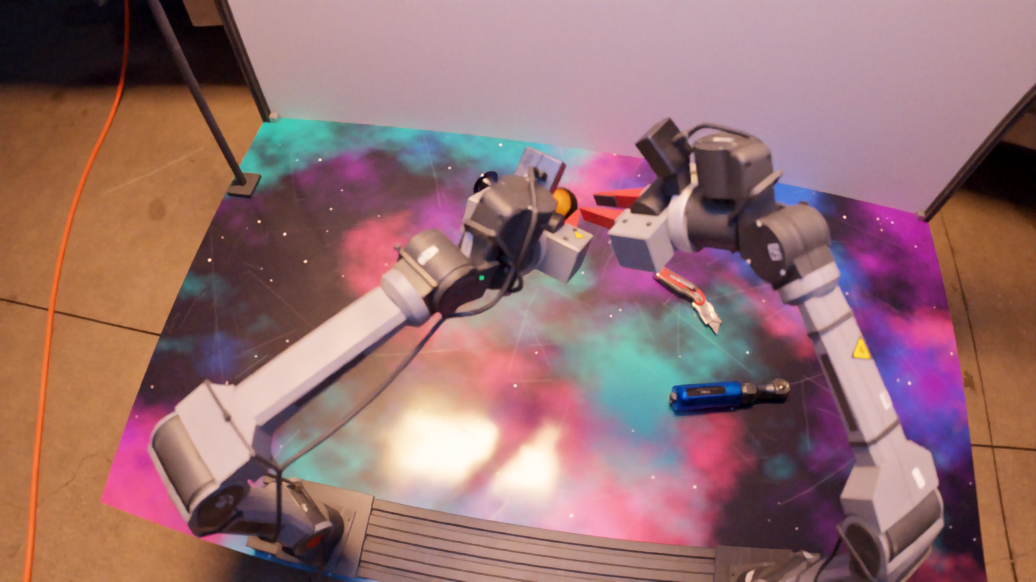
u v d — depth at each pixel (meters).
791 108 1.008
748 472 0.890
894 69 0.863
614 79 1.041
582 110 1.124
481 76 1.088
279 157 1.207
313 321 1.015
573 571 0.788
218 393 0.440
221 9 0.978
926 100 0.896
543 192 0.545
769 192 0.478
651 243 0.538
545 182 0.567
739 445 0.913
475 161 1.200
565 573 0.787
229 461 0.416
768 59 0.925
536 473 0.892
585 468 0.896
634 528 0.850
